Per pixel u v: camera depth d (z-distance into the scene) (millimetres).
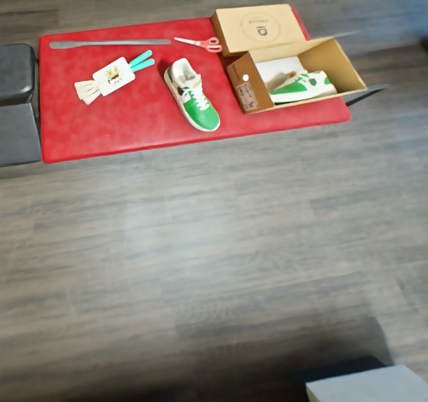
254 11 745
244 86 639
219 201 969
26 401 752
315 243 914
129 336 811
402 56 1225
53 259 894
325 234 925
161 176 1005
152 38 756
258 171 1013
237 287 862
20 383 768
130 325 822
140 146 631
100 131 643
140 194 979
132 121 654
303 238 920
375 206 962
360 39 1264
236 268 884
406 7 1345
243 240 918
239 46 697
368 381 676
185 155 1038
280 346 802
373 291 858
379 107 1121
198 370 779
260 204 965
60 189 986
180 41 751
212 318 829
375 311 837
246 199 972
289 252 903
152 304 844
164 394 758
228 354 794
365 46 1248
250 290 859
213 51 726
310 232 928
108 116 659
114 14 1326
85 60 725
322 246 910
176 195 977
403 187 989
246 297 851
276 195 978
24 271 880
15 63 765
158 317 830
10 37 1268
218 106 670
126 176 1005
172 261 892
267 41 703
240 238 920
